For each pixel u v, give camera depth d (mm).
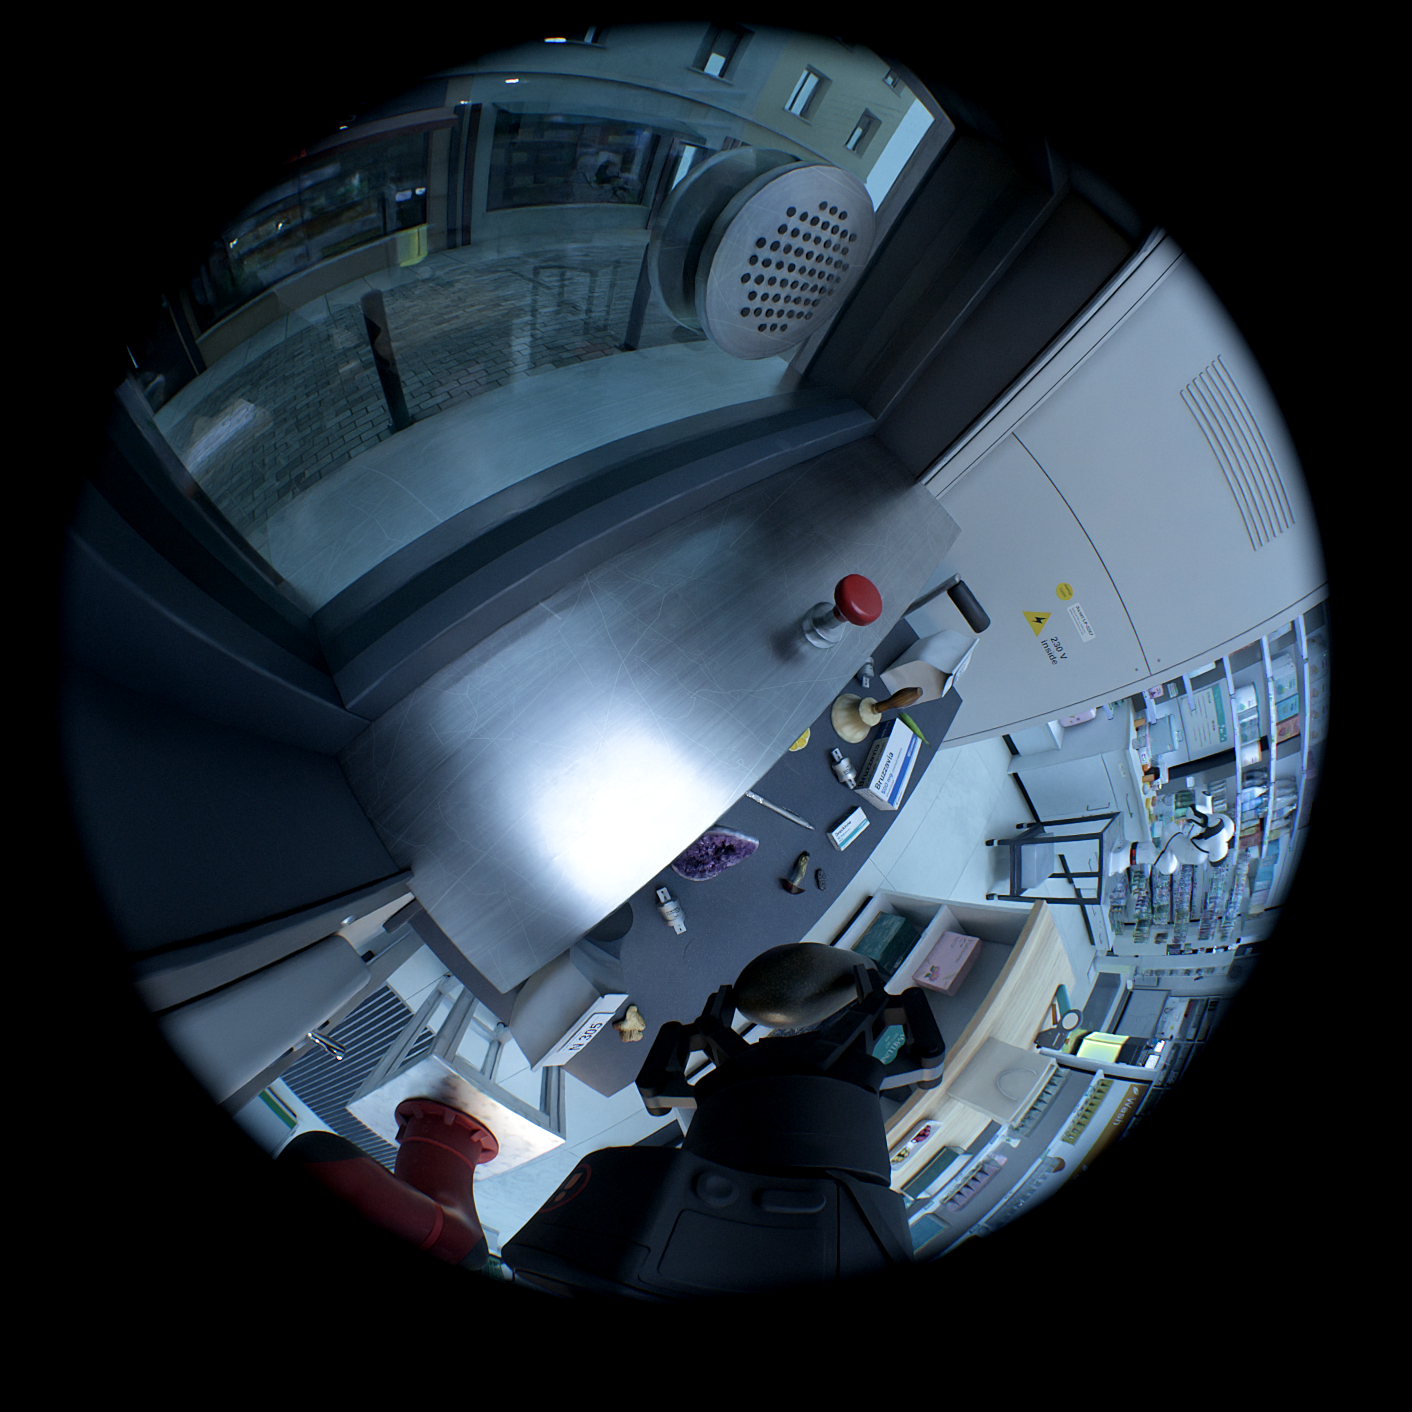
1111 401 255
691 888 456
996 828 1741
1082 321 169
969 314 189
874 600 199
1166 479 234
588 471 201
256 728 83
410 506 197
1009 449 471
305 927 58
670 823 182
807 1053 104
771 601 239
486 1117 290
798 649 233
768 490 274
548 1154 642
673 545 234
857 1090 70
